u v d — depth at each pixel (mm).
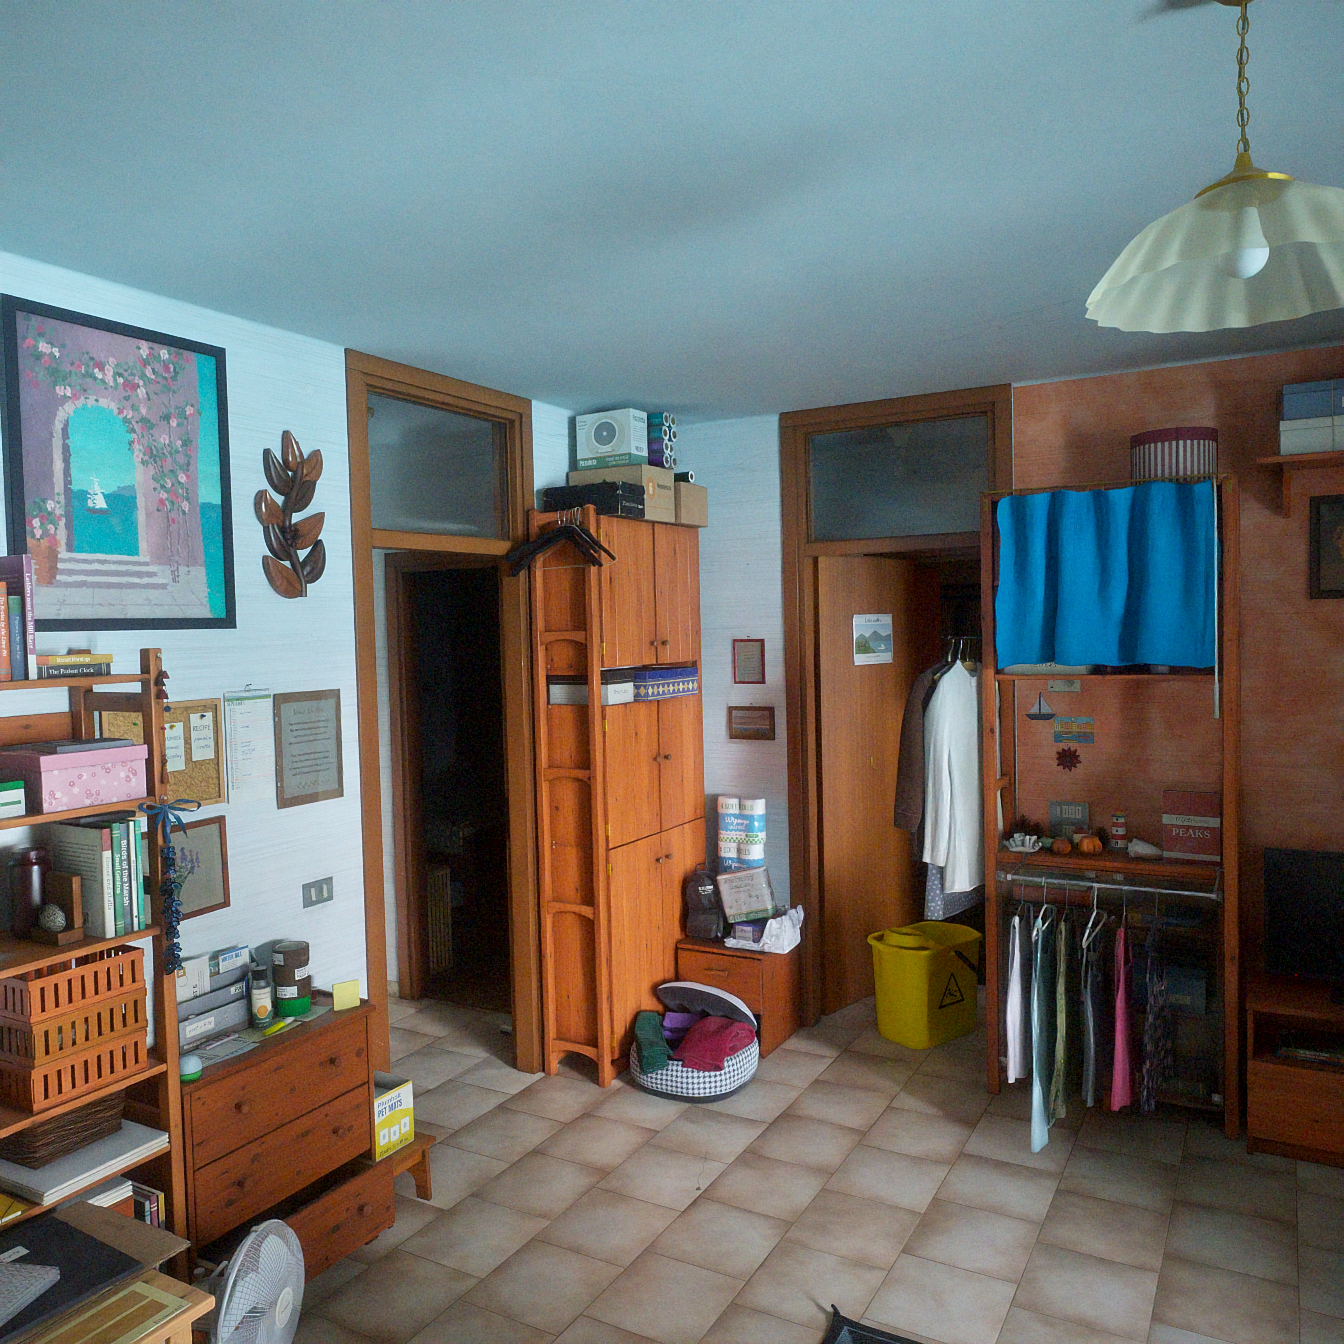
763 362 3836
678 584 4712
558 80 1826
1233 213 1443
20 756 2362
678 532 4713
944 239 2637
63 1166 2419
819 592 4866
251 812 3188
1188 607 3629
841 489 5742
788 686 4792
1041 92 1909
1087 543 3795
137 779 2520
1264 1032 3802
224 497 3072
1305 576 3808
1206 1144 3683
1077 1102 4024
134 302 2866
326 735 3424
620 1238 3202
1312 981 3760
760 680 4871
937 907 3923
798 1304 2872
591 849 4279
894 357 3810
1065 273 2921
